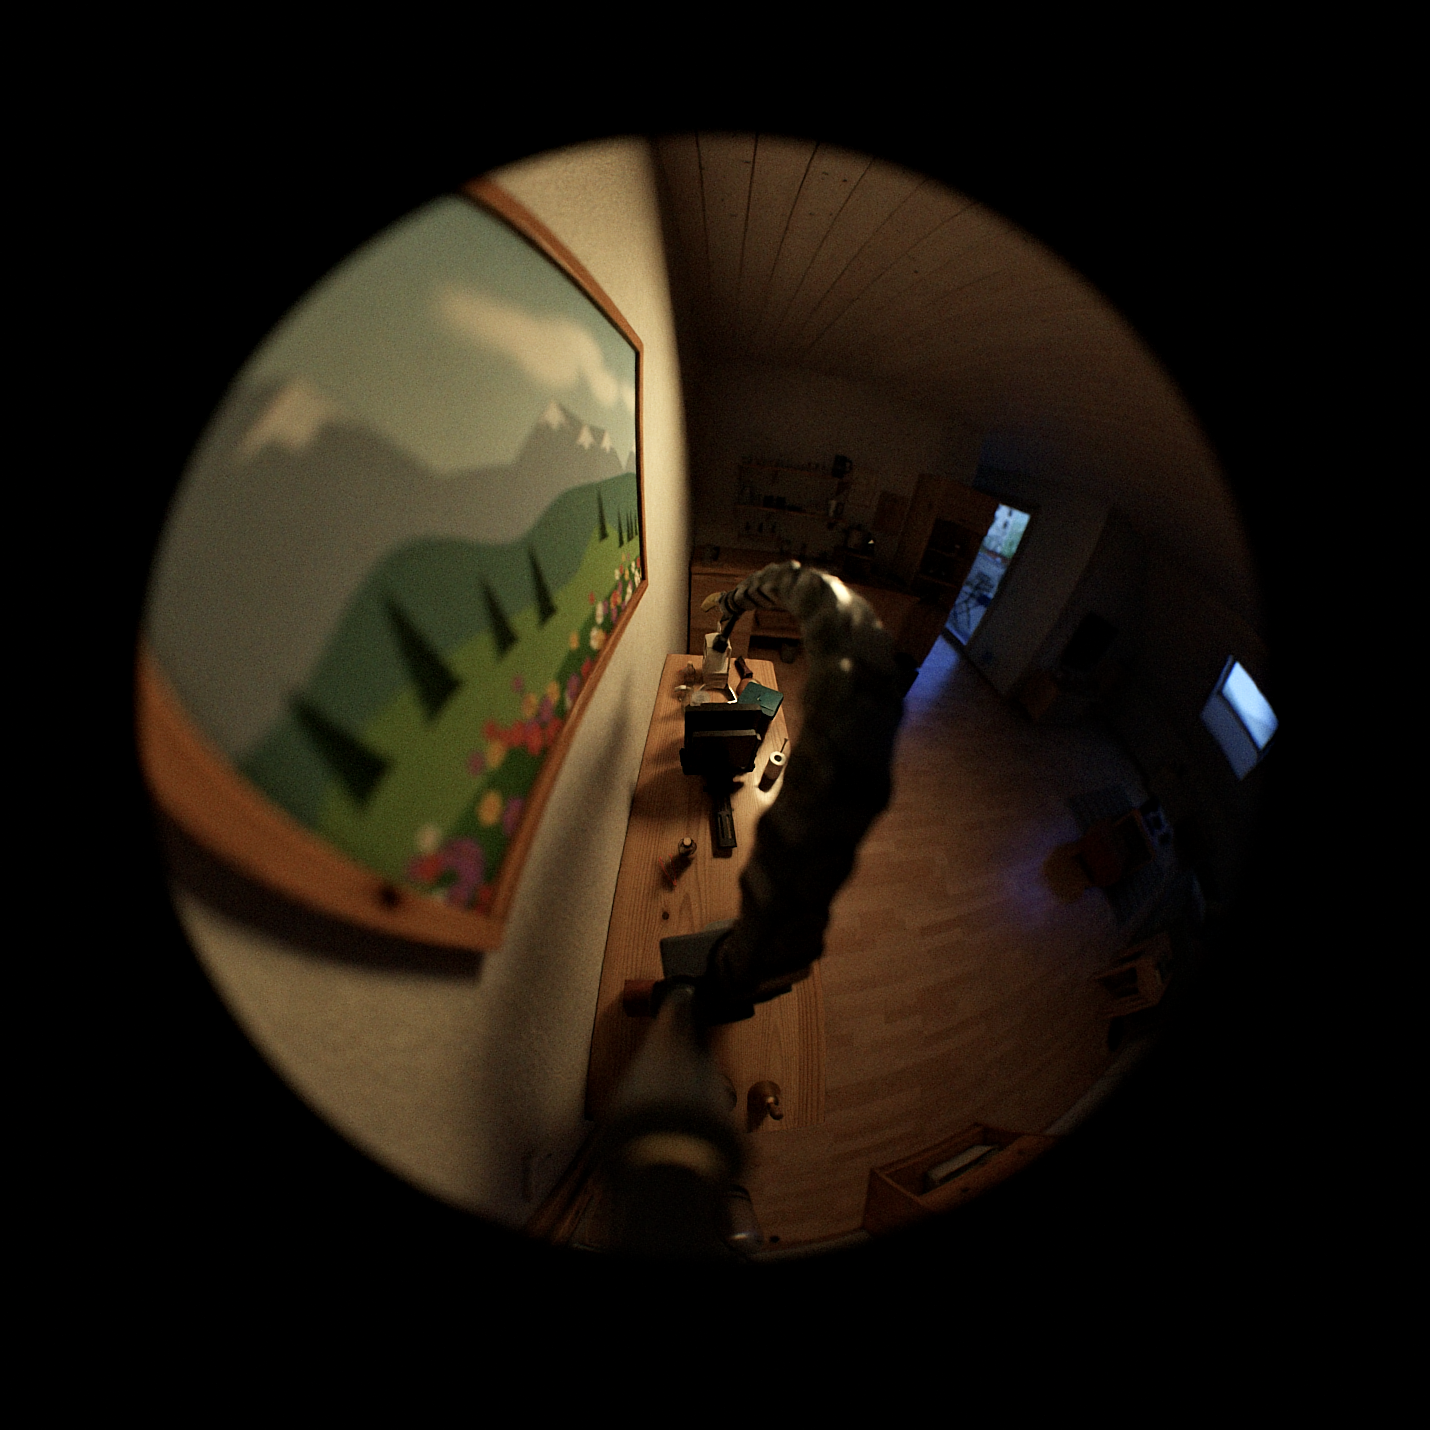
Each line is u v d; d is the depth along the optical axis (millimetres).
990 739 2045
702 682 1059
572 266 80
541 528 208
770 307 646
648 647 802
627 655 589
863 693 164
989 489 2274
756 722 674
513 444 144
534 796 226
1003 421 930
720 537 2319
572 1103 191
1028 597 2053
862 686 165
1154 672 1334
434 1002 91
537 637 231
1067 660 1929
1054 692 1909
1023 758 1875
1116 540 1003
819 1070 283
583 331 156
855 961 998
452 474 106
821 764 159
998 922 988
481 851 161
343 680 72
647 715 861
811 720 184
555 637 263
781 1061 305
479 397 98
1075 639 1748
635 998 344
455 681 142
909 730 2101
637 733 737
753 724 678
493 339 81
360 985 50
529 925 228
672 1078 61
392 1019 56
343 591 66
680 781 758
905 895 1208
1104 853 840
